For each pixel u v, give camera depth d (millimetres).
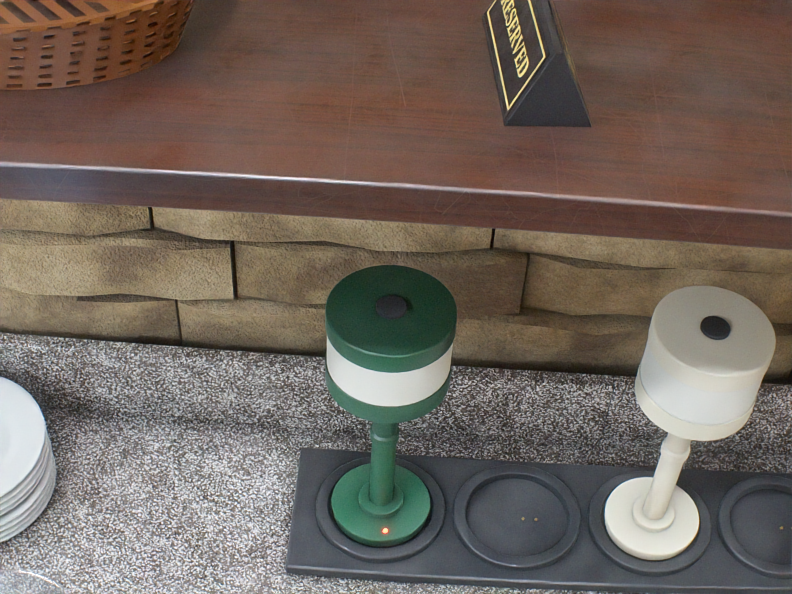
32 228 1088
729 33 790
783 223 656
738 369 889
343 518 1079
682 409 920
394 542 1069
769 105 729
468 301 1116
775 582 1054
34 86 710
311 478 1131
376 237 1077
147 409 1191
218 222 1077
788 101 733
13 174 665
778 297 1106
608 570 1063
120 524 1101
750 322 926
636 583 1053
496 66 735
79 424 1186
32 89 712
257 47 751
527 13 716
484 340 1159
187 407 1185
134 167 660
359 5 793
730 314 932
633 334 1146
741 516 1109
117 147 673
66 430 1179
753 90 740
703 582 1054
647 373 941
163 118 694
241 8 786
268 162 667
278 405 1174
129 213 1079
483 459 1154
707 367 890
